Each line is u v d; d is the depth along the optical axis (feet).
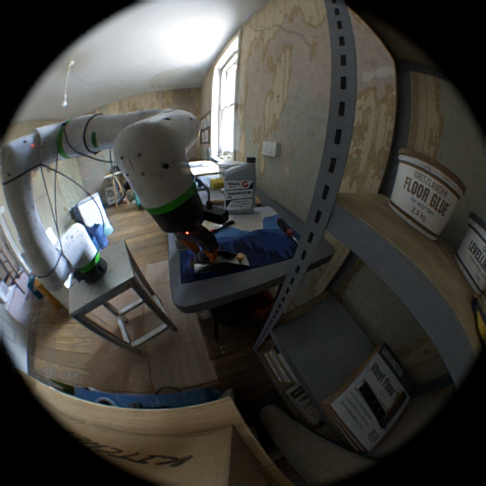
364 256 0.462
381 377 0.630
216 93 4.812
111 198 8.741
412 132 0.488
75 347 1.508
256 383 2.105
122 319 2.505
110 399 0.517
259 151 3.011
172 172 0.573
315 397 0.773
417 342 0.595
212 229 1.827
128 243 5.298
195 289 1.200
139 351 2.188
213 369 2.309
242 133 3.481
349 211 0.501
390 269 0.355
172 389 1.773
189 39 1.552
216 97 4.960
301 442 0.397
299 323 1.490
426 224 0.399
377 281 1.262
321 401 0.735
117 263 1.731
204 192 3.021
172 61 2.825
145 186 0.542
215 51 2.671
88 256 1.259
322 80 1.016
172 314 3.255
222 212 1.034
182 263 1.417
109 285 1.411
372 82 0.520
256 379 2.180
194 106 7.932
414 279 0.261
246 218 2.177
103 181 7.980
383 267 0.384
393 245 0.344
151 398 0.795
